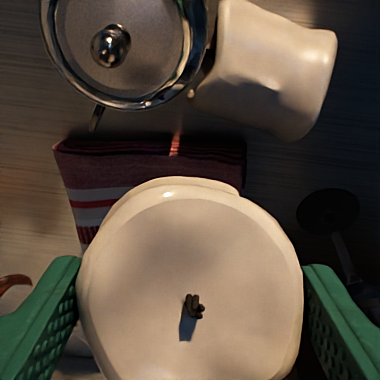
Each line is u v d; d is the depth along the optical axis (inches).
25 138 12.64
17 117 12.17
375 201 13.17
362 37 9.93
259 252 4.36
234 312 4.37
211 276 4.36
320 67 7.89
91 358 21.38
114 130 12.20
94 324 4.02
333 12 9.61
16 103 11.86
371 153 12.02
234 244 4.34
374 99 10.93
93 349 4.17
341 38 9.98
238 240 4.35
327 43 8.06
